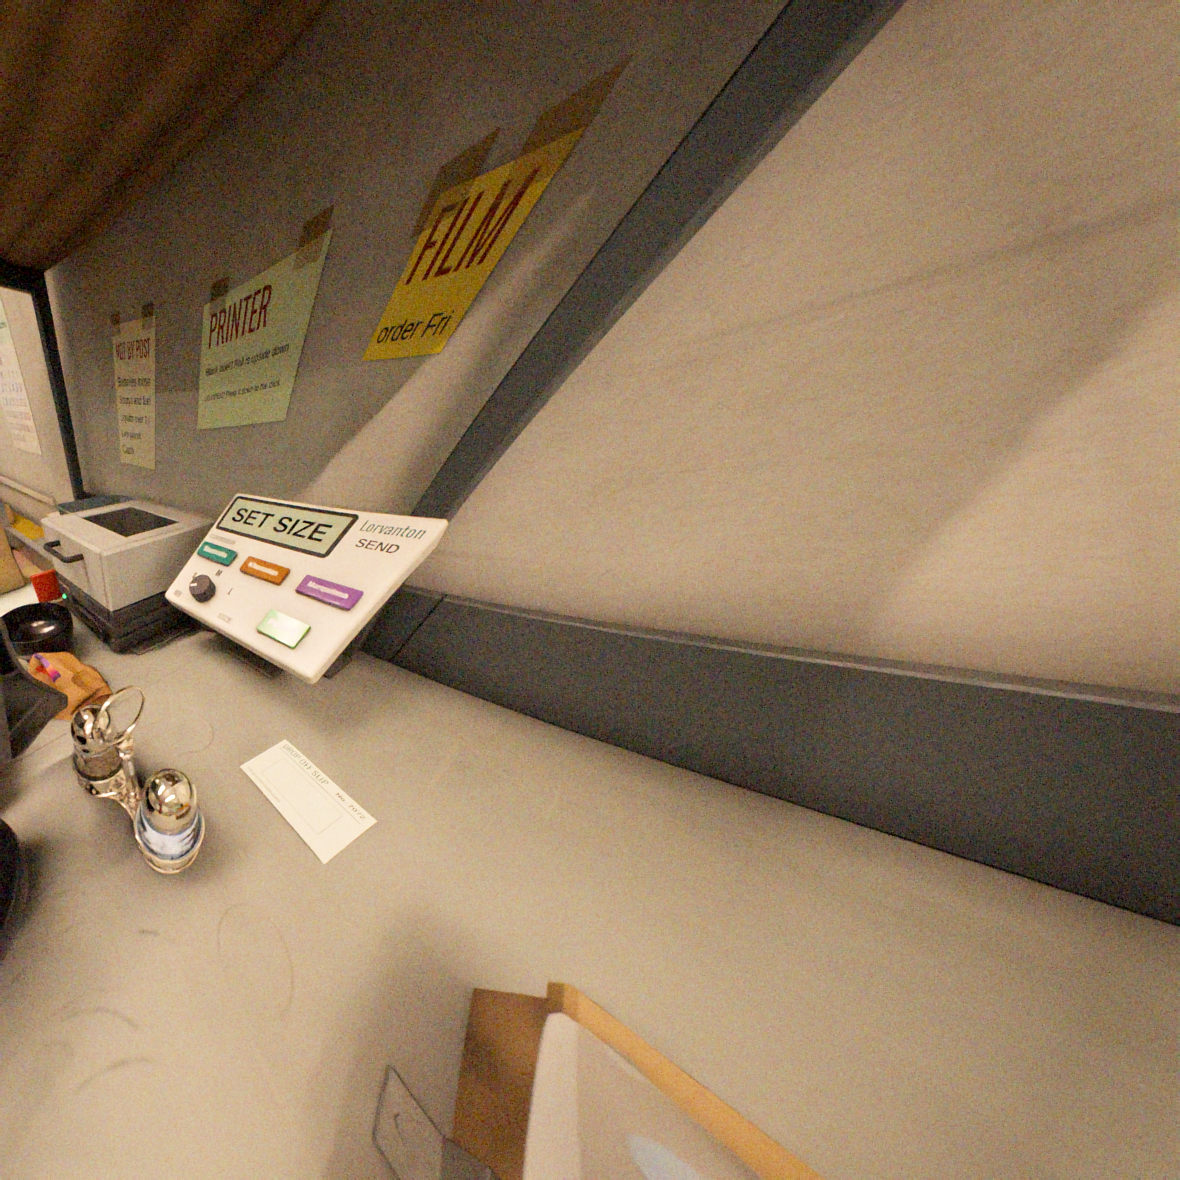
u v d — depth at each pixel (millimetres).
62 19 310
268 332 435
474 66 307
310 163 374
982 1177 205
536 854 269
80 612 521
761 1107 205
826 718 285
